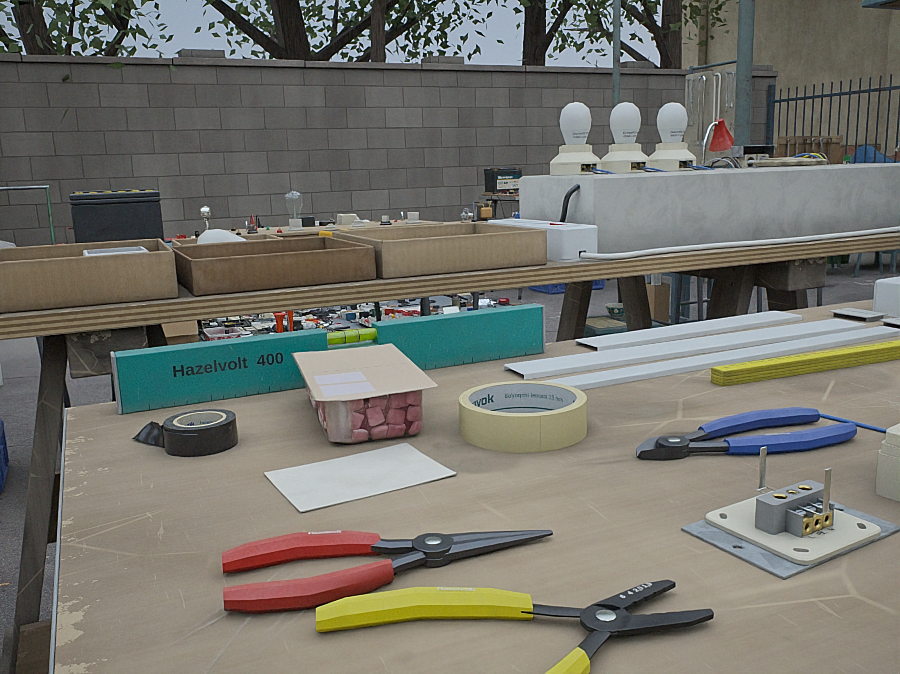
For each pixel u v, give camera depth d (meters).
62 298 0.744
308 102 7.729
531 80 8.658
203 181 7.460
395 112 8.100
